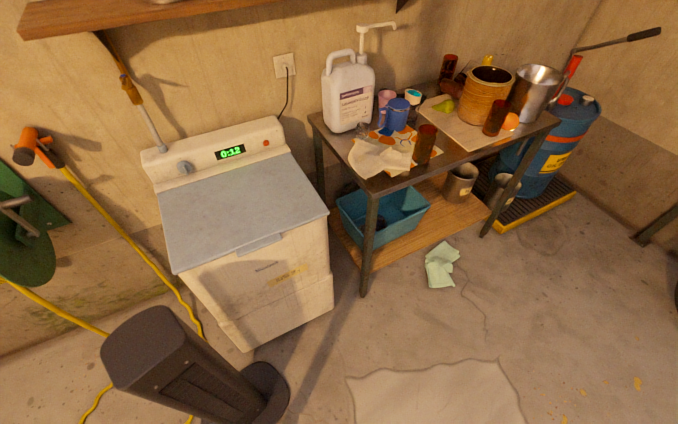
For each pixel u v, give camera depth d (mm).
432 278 1737
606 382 1402
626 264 1802
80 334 1540
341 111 1131
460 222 1718
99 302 1508
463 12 1333
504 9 1428
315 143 1374
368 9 1129
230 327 1204
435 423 1302
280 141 1183
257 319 1264
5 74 800
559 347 1501
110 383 1383
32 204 992
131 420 1308
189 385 750
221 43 982
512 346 1504
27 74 820
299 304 1353
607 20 1715
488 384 1397
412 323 1577
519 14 1493
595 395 1369
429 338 1529
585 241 1908
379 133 1210
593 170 2063
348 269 1780
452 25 1353
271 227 935
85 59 854
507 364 1452
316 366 1445
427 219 1732
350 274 1759
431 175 1084
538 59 1807
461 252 1855
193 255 870
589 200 2131
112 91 935
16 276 848
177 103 1045
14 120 873
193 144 1067
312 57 1155
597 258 1829
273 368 1424
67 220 1136
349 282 1726
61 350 1491
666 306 1637
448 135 1200
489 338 1529
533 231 1958
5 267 824
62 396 1366
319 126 1241
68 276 1320
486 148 1151
